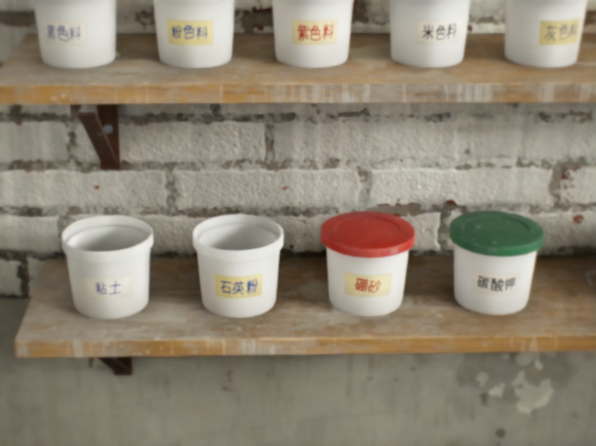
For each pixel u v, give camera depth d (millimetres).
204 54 1206
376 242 1300
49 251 1468
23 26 1350
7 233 1456
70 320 1312
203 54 1205
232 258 1281
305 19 1191
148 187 1438
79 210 1447
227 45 1222
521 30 1219
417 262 1465
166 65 1219
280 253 1482
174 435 1582
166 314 1328
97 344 1271
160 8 1197
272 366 1544
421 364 1552
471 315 1331
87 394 1551
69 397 1552
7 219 1448
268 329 1296
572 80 1179
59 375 1537
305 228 1469
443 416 1587
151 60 1237
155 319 1316
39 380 1539
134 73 1189
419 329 1299
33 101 1156
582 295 1381
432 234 1479
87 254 1275
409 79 1176
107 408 1561
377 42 1318
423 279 1419
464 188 1455
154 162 1425
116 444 1585
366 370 1552
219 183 1440
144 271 1321
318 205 1457
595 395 1582
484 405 1582
